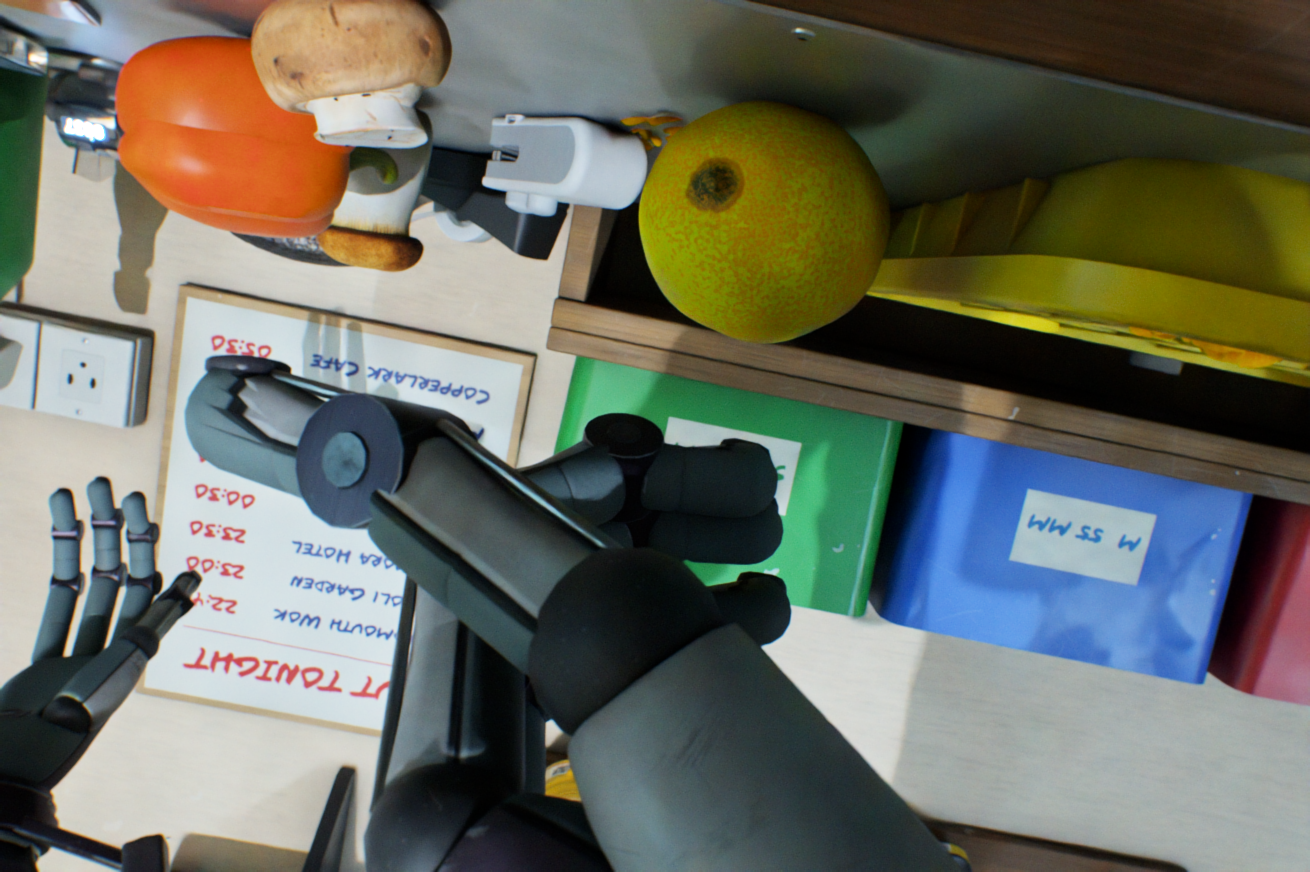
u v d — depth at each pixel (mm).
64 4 352
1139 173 244
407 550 108
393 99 240
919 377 584
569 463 152
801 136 252
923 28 189
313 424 115
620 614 95
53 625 552
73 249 877
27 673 524
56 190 867
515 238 675
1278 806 997
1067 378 908
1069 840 1003
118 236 875
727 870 81
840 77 232
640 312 606
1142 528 629
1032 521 628
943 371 670
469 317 892
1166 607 638
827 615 952
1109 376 908
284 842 995
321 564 922
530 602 101
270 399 123
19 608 943
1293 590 637
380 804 100
